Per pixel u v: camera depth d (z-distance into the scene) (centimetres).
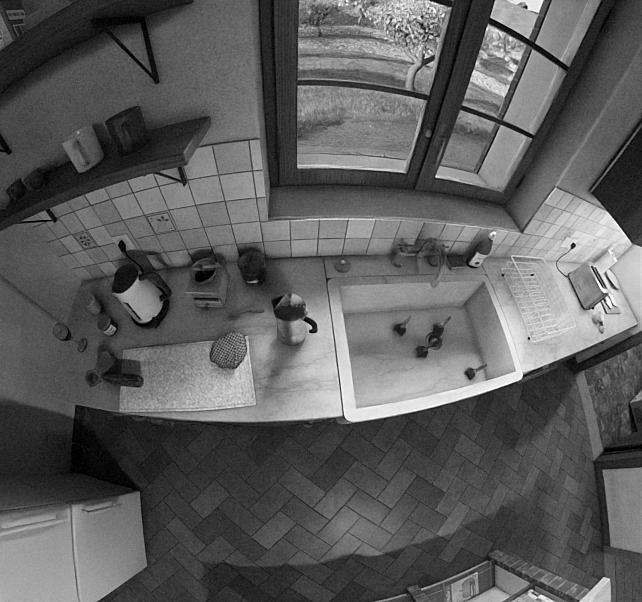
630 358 166.8
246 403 72.1
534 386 160.0
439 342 107.2
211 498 120.3
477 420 149.3
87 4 9.5
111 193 59.1
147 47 27.4
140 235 77.8
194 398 71.5
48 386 105.6
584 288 93.4
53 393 63.9
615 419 129.8
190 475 126.6
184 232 81.2
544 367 89.5
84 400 65.5
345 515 119.5
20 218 33.8
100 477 112.4
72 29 12.2
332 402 73.9
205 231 83.0
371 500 124.6
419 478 130.8
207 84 40.6
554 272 108.7
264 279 92.7
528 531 95.3
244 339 81.6
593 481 102.6
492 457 133.4
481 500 117.0
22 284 83.8
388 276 98.2
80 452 118.3
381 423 151.5
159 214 71.7
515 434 140.4
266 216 80.7
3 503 29.2
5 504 29.5
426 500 122.1
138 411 66.8
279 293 92.4
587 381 157.1
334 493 127.4
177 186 64.1
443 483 127.5
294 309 68.5
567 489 106.1
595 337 86.2
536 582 47.0
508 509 109.2
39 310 105.8
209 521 111.5
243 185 68.6
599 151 45.0
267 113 65.7
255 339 83.2
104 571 51.9
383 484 130.0
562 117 49.4
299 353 81.5
